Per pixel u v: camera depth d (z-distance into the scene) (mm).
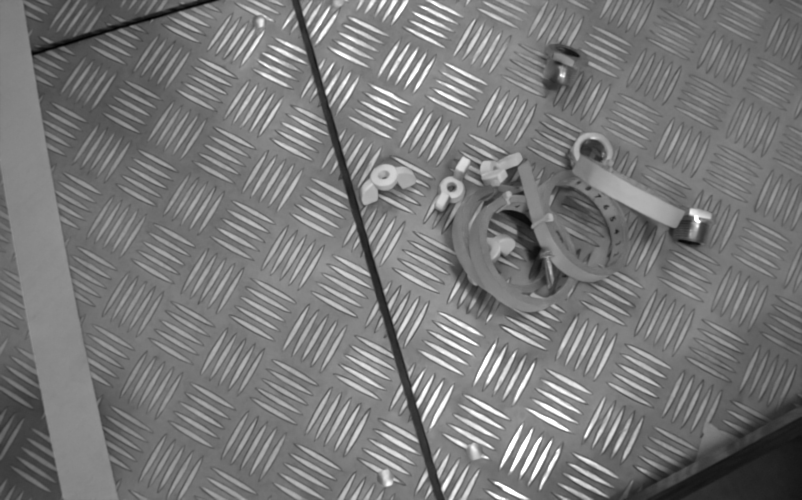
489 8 624
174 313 573
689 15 623
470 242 526
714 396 558
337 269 579
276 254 582
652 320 570
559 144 599
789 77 611
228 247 583
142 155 599
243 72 613
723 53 615
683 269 578
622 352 565
